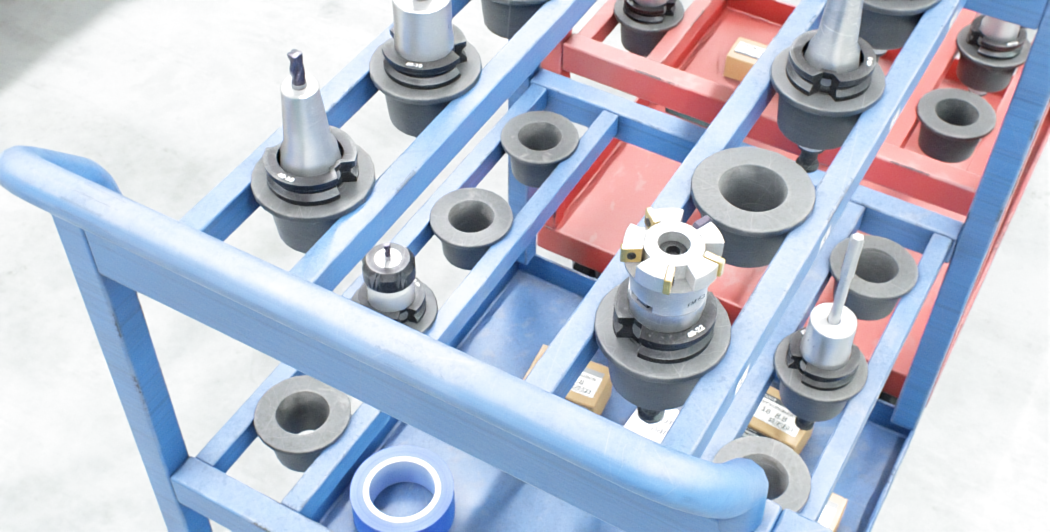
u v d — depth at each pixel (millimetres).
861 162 921
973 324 1941
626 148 1938
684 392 812
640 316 777
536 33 1019
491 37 2405
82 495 1718
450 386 637
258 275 678
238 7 2456
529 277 1757
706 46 2109
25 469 1745
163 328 1915
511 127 1415
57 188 723
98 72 2318
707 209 878
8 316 1927
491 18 1077
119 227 707
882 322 1710
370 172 899
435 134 936
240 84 2301
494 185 2133
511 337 1684
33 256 2011
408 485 1528
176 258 695
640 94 1513
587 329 812
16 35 2387
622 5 1570
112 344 983
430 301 1240
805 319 1261
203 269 688
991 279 2004
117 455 1762
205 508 1111
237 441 1140
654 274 736
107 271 905
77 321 1922
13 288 1965
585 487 767
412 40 941
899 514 1715
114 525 1688
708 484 608
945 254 1302
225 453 1129
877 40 1072
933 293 1747
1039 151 1879
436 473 1486
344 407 1154
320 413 1177
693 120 1978
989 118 1434
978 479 1754
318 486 1105
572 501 785
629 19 1551
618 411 1605
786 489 1102
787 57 992
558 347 802
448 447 1565
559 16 1035
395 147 2193
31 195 729
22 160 738
